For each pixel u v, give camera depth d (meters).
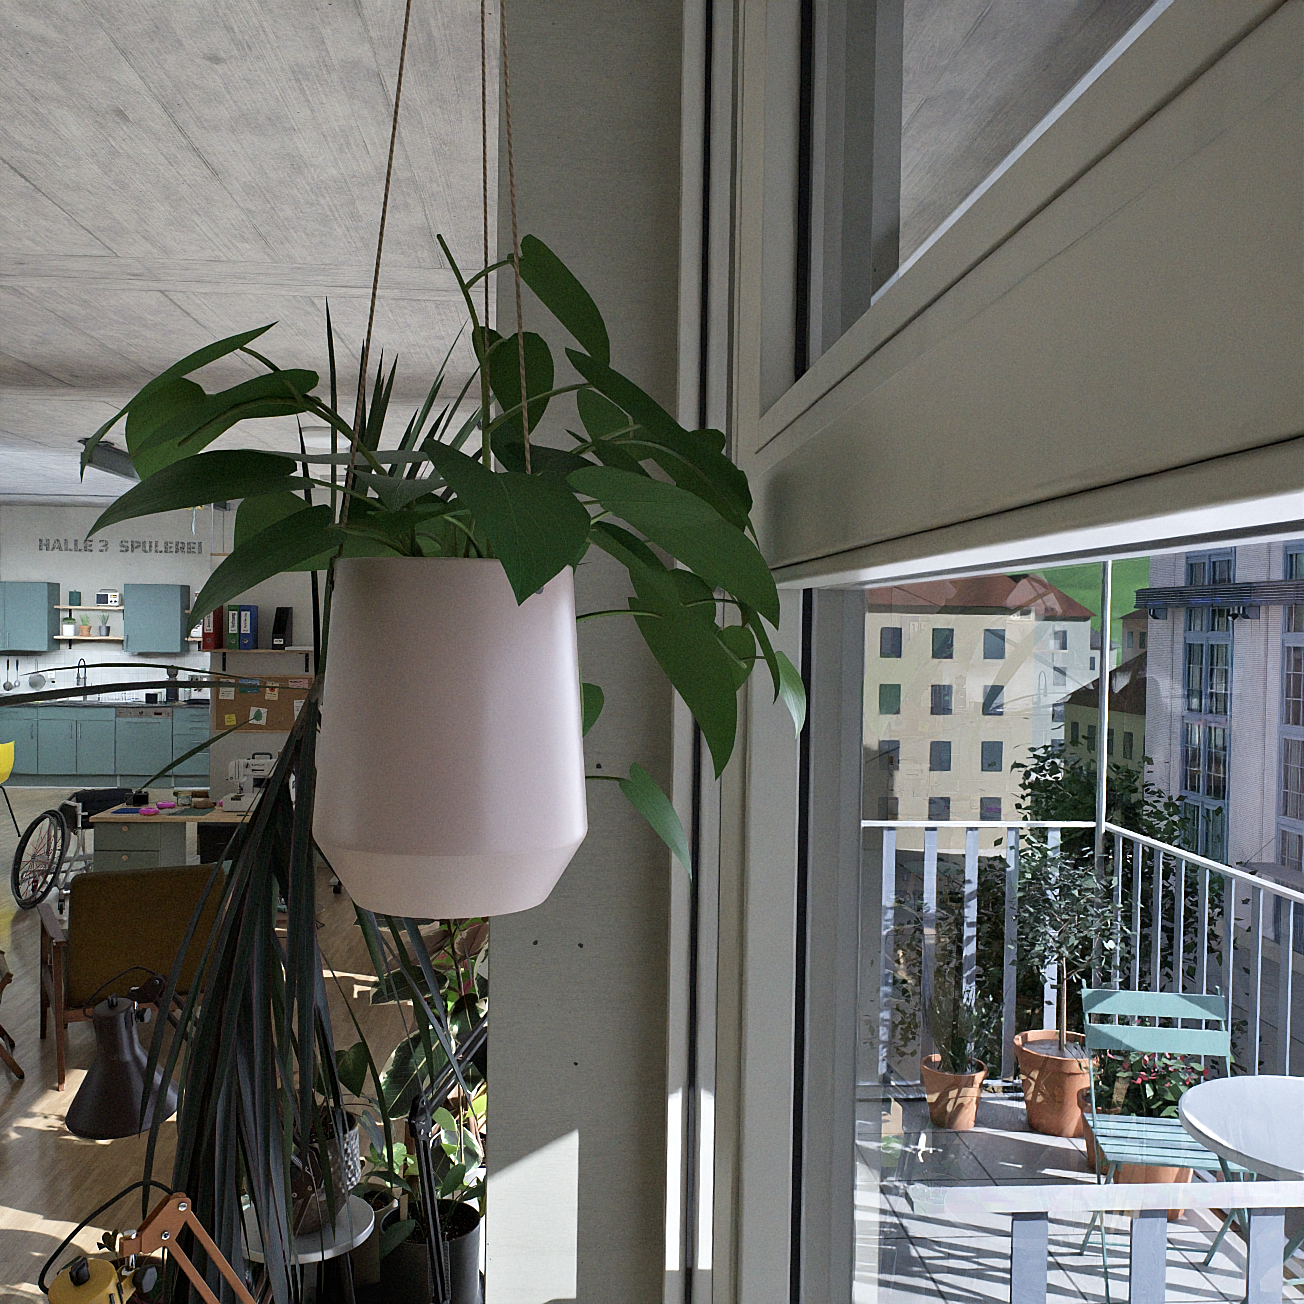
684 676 0.897
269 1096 1.420
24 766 13.536
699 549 0.693
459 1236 2.394
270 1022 1.438
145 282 4.606
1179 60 0.355
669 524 0.666
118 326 5.313
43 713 13.536
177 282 4.600
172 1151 4.393
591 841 1.915
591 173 1.889
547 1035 1.917
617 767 1.915
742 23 1.233
